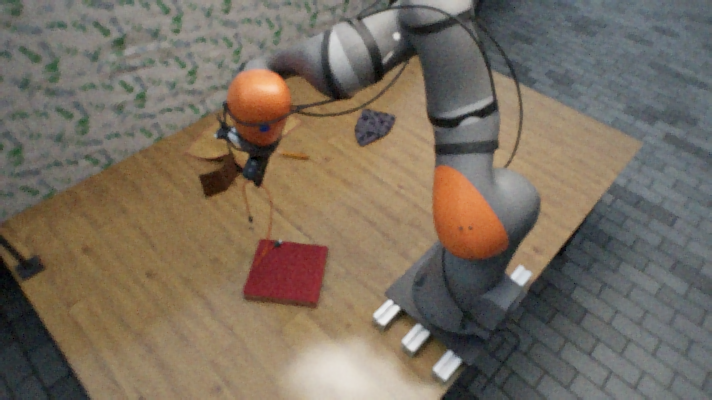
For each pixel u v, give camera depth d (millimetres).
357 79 859
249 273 1270
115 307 1221
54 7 1184
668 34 3785
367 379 1115
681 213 2494
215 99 1744
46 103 1300
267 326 1198
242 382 1102
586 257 2282
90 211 1434
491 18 3883
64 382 1811
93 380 1096
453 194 870
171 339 1167
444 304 1116
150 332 1178
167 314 1212
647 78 3350
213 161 1596
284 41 1842
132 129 1550
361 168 1596
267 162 1118
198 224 1412
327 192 1516
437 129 888
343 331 1195
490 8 4003
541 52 3545
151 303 1232
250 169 1051
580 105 3111
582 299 2124
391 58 881
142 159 1592
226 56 1671
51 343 1912
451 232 884
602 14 3987
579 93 3202
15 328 1952
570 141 1724
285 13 1764
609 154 1682
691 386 1876
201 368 1121
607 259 2278
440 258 1080
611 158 1668
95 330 1178
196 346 1157
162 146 1639
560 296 2131
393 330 1201
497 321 1078
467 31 725
